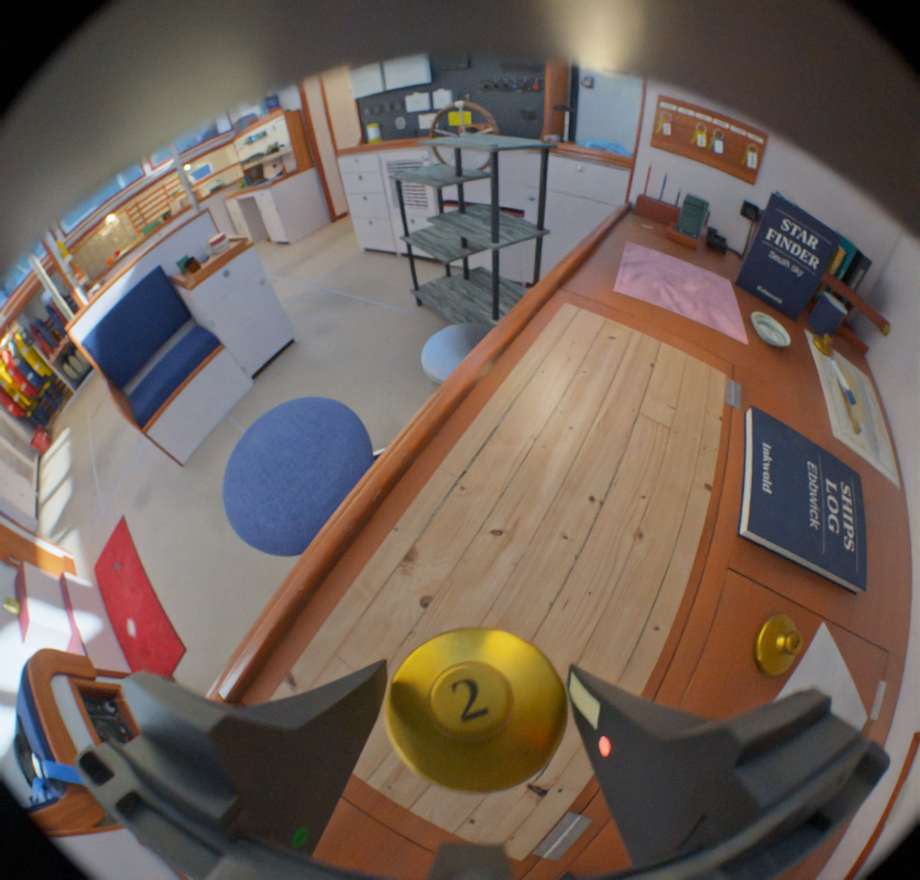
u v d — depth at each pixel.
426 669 0.099
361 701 0.074
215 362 1.328
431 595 0.268
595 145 1.107
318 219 2.877
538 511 0.306
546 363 0.407
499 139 0.831
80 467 1.390
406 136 1.594
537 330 0.445
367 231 2.176
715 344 0.432
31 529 0.993
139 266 0.934
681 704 0.197
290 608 0.242
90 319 0.789
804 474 0.282
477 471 0.331
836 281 0.403
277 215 2.448
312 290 2.131
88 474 1.349
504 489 0.319
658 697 0.205
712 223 0.666
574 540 0.289
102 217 1.285
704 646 0.223
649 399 0.372
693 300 0.498
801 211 0.317
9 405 0.976
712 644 0.222
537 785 0.172
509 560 0.282
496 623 0.253
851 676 0.149
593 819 0.146
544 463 0.332
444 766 0.072
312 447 0.634
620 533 0.289
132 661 0.760
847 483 0.266
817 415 0.353
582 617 0.251
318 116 1.962
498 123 1.308
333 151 2.403
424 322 1.792
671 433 0.345
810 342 0.453
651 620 0.243
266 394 1.573
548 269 1.732
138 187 1.483
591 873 0.106
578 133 1.345
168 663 0.804
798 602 0.223
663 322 0.458
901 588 0.176
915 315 0.232
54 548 0.839
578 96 1.114
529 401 0.375
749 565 0.256
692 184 0.612
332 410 0.700
